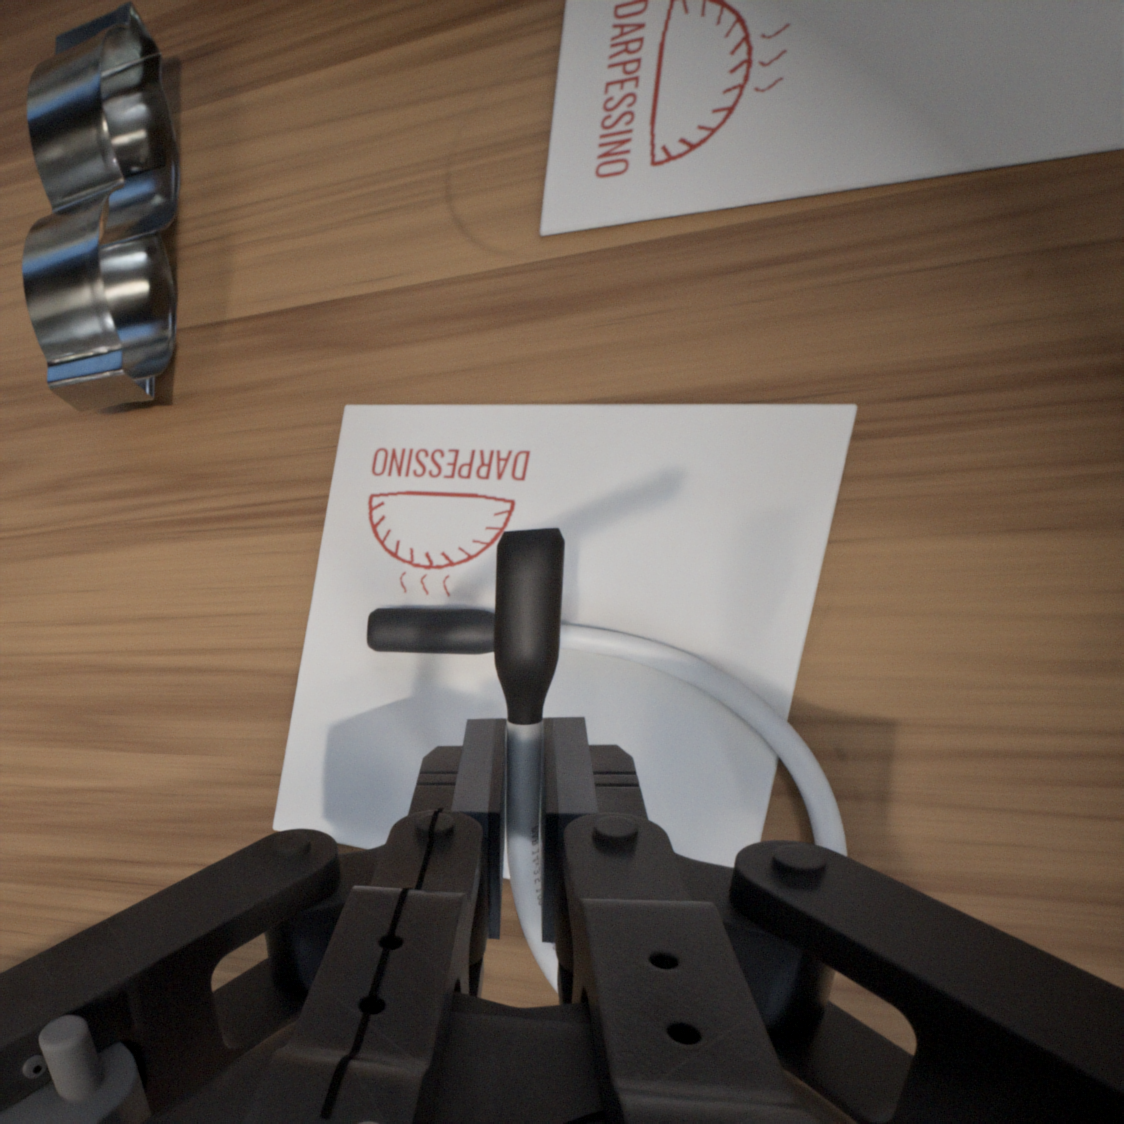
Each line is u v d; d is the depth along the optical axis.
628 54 0.191
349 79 0.219
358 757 0.218
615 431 0.193
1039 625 0.166
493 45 0.205
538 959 0.151
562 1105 0.065
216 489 0.235
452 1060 0.071
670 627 0.189
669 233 0.190
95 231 0.203
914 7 0.170
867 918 0.079
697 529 0.187
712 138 0.185
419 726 0.212
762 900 0.086
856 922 0.079
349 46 0.219
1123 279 0.160
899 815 0.175
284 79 0.226
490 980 0.208
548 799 0.110
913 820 0.174
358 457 0.217
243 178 0.231
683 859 0.100
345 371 0.220
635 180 0.191
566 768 0.117
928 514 0.173
